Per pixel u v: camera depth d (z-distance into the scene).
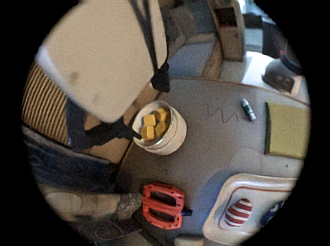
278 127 0.102
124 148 0.336
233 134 0.165
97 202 0.085
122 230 0.089
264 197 0.070
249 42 1.082
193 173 0.173
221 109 0.202
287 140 0.080
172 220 0.135
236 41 0.812
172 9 0.922
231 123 0.176
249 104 0.166
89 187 0.147
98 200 0.088
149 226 0.144
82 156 0.195
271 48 0.440
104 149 0.275
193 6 0.751
